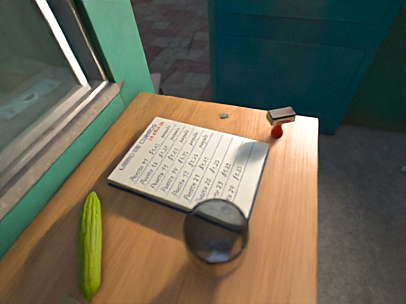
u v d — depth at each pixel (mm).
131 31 613
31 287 363
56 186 481
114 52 567
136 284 356
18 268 384
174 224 416
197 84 2238
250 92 1663
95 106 543
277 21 1264
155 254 383
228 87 1706
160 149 509
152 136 538
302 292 335
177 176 458
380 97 1518
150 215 430
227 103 1830
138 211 437
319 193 1383
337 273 1100
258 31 1341
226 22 1374
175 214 428
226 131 563
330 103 1487
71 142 496
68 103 505
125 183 455
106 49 540
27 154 430
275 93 1590
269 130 556
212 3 1374
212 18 1439
